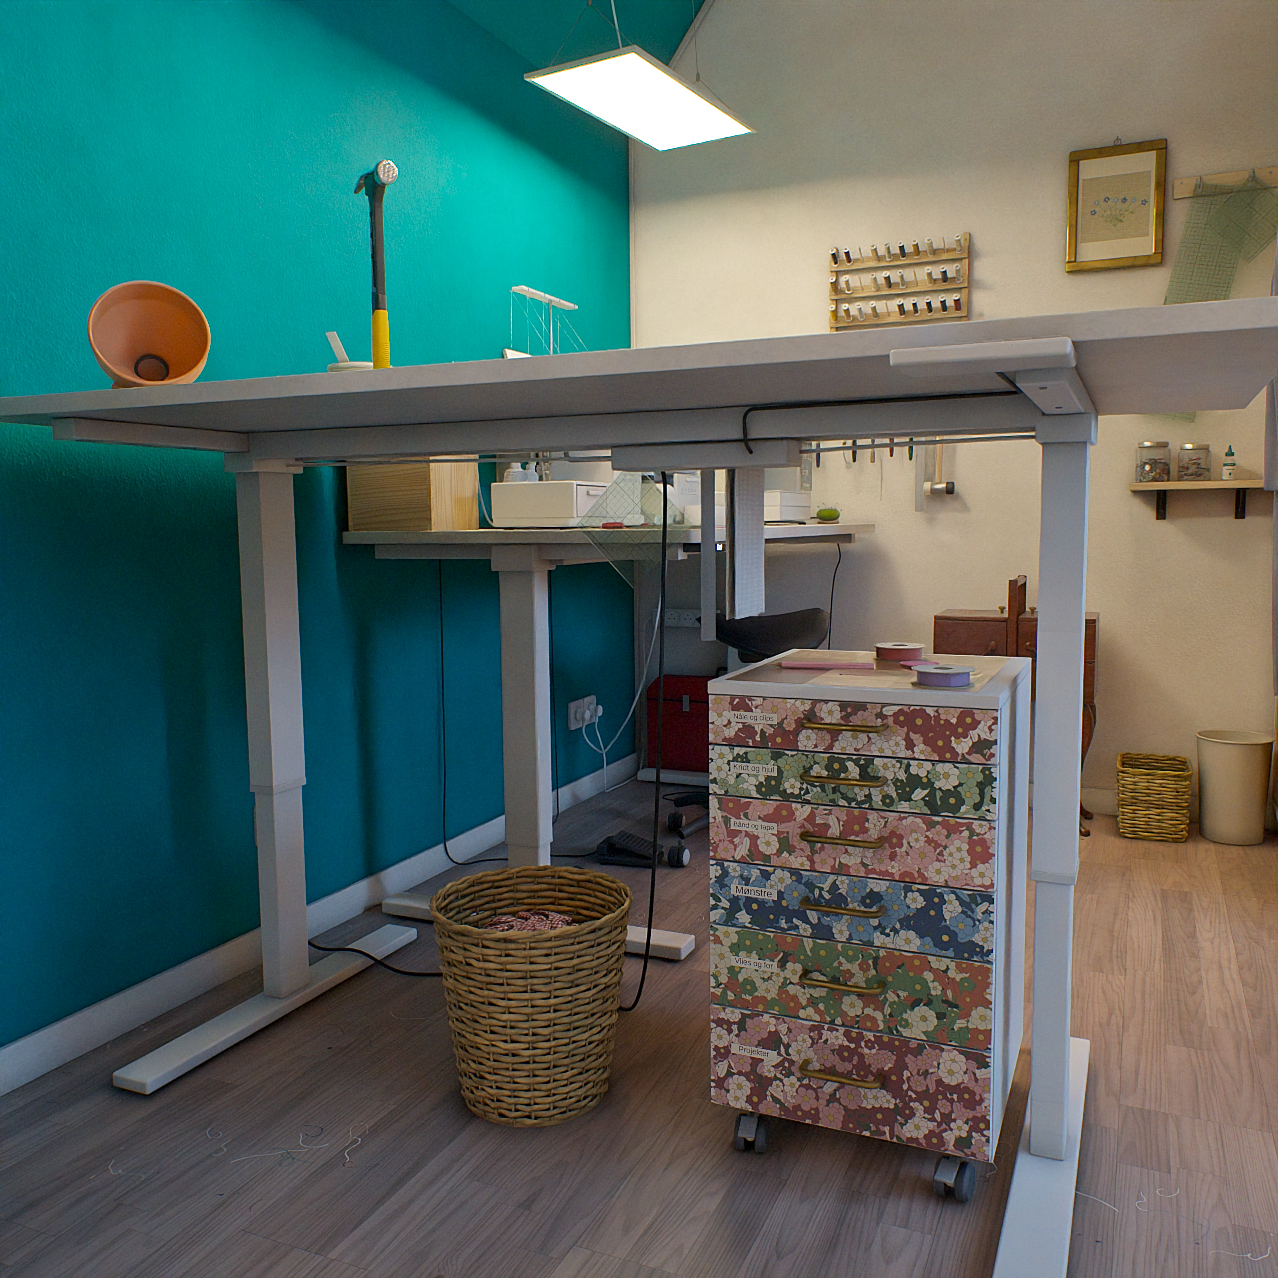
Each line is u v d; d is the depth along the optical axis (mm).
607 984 1611
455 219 2733
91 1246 1342
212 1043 1793
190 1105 1662
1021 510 3241
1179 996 1999
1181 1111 1615
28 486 1716
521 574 2227
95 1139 1574
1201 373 1210
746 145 3465
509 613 2247
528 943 1524
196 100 1991
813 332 3436
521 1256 1311
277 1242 1343
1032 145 3137
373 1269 1292
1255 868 2716
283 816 1942
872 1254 1308
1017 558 3259
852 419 1431
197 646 2030
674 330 3618
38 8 1709
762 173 3453
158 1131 1592
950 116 3217
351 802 2441
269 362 2173
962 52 3188
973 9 3166
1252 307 922
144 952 1945
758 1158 1505
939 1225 1360
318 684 2331
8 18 1666
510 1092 1581
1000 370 1038
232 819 2122
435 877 2711
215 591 2065
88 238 1799
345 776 2420
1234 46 2922
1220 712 3083
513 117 2964
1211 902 2481
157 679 1951
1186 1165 1482
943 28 3202
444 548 2302
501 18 2848
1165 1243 1325
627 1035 1868
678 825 3063
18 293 1692
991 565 3290
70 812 1801
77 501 1795
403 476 2275
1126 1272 1275
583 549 2173
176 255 1960
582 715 3365
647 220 3619
